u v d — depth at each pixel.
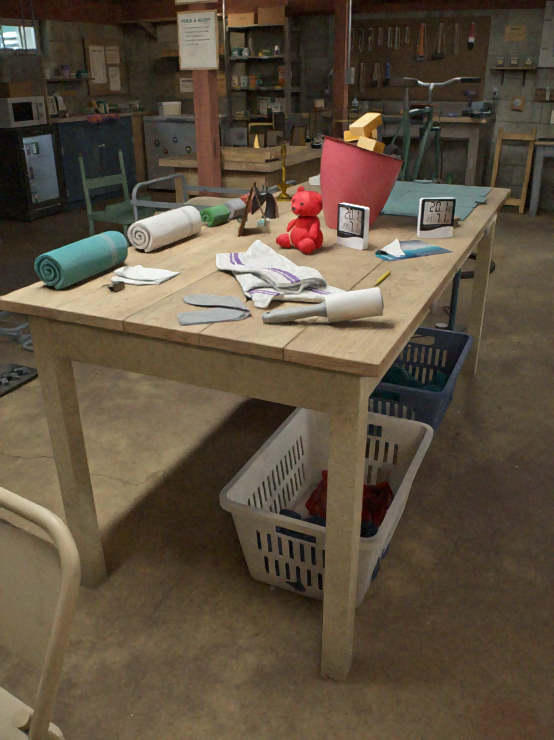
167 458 2.263
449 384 2.153
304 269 1.347
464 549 1.813
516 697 1.368
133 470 2.195
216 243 1.741
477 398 2.659
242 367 1.184
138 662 1.467
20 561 0.772
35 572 0.758
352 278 1.433
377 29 6.278
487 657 1.469
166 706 1.361
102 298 1.321
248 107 7.172
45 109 6.023
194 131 6.938
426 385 2.607
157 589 1.682
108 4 7.154
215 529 1.906
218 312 1.222
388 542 1.813
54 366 1.397
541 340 3.231
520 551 1.801
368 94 6.569
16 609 0.766
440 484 2.105
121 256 1.525
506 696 1.372
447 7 5.958
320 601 1.640
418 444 1.922
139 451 2.306
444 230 1.775
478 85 6.097
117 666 1.456
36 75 5.913
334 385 1.108
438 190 2.496
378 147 1.780
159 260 1.587
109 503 2.025
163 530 1.903
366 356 1.038
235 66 7.075
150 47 7.411
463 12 5.919
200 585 1.695
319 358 1.054
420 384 2.605
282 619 1.586
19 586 0.768
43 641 0.740
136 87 7.698
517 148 6.198
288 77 6.400
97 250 1.442
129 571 1.744
